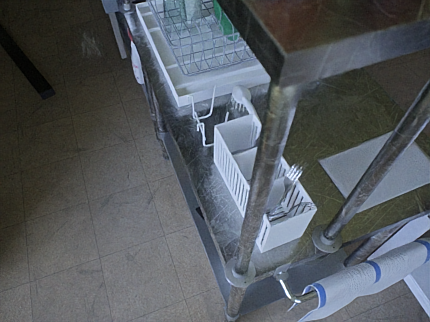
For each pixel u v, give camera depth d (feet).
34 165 6.126
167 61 3.233
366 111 2.950
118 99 7.025
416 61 7.596
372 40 0.747
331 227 2.114
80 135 6.503
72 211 5.609
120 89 7.187
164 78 3.204
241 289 2.888
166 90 3.115
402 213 2.409
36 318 4.702
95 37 8.183
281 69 0.725
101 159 6.186
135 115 6.774
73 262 5.134
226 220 2.391
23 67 7.320
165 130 5.463
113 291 4.893
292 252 2.258
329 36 0.720
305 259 2.276
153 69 3.276
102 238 5.343
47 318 4.701
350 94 3.066
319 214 2.410
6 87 7.252
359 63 0.795
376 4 0.784
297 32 0.728
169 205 5.654
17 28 8.412
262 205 1.337
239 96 2.901
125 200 5.714
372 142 2.739
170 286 4.925
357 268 2.312
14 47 7.701
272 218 2.375
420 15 0.758
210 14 3.545
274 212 2.216
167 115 2.945
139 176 5.976
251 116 2.391
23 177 5.986
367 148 2.706
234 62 3.143
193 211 4.692
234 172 2.254
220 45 3.382
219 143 2.351
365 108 2.969
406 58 7.656
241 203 2.324
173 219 5.512
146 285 4.936
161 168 6.065
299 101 3.023
